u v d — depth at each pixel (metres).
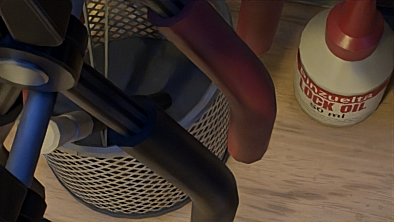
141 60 0.419
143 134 0.158
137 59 0.419
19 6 0.113
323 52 0.366
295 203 0.399
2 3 0.113
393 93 0.416
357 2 0.328
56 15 0.119
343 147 0.408
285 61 0.424
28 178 0.141
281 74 0.422
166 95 0.404
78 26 0.132
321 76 0.368
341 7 0.354
